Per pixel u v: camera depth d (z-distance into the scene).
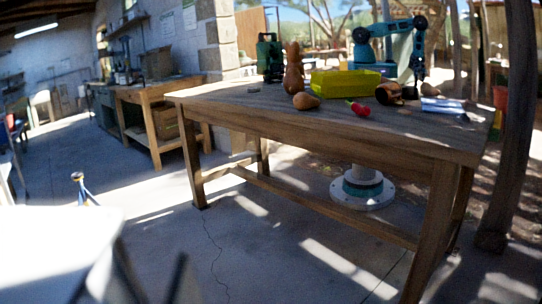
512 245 1.096
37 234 0.296
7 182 1.993
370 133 0.801
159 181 2.543
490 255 1.109
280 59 1.771
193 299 0.304
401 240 1.171
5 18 5.038
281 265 1.435
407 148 0.717
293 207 1.952
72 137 4.566
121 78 3.068
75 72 7.069
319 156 2.720
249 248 1.595
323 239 1.591
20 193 2.212
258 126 1.282
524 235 1.115
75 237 0.293
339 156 0.986
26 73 6.081
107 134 4.390
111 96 3.499
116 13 4.784
